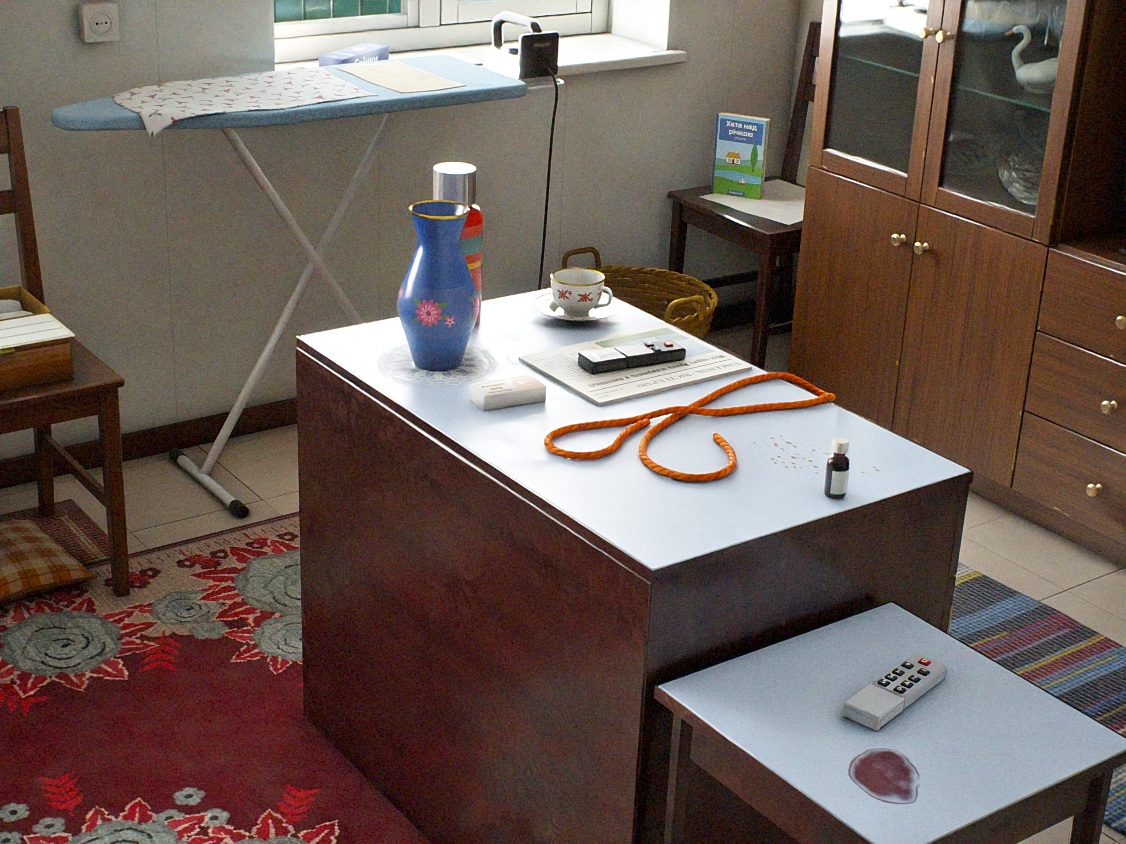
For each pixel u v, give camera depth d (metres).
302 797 2.769
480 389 2.479
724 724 2.025
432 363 2.587
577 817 2.296
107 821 2.691
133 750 2.869
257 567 3.467
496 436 2.388
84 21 3.499
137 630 3.223
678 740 2.104
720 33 4.520
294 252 4.002
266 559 3.500
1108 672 3.227
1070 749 2.006
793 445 2.401
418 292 2.535
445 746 2.568
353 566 2.703
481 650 2.420
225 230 3.879
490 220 4.295
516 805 2.426
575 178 4.406
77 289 3.721
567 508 2.190
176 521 3.651
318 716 2.931
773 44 4.640
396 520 2.553
